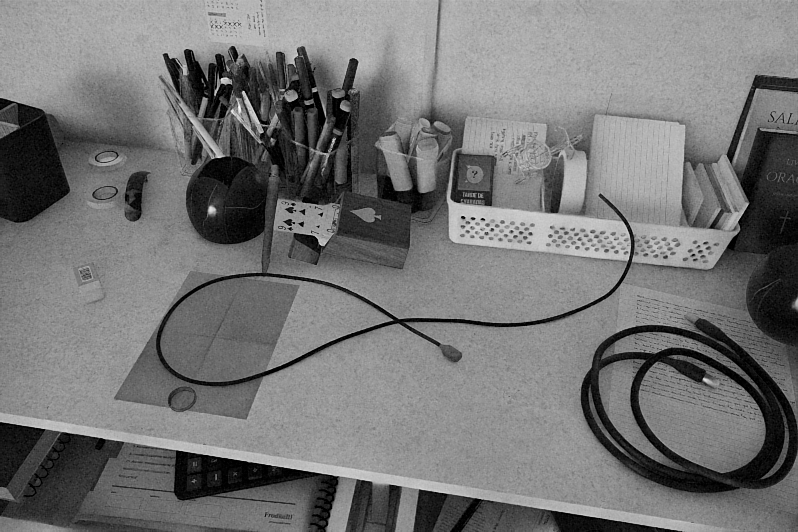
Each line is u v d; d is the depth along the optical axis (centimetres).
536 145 73.7
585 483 53.5
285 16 75.9
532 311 68.5
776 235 74.1
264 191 74.4
